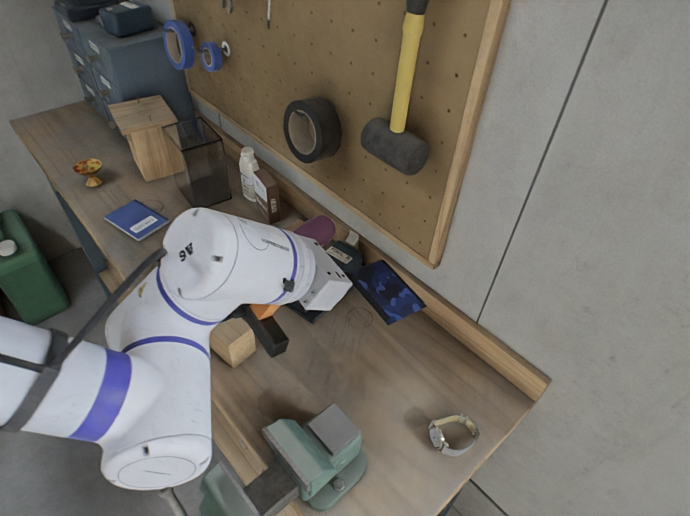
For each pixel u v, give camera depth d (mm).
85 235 1723
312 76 860
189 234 484
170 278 492
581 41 510
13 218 1844
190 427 441
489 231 738
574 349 716
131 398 427
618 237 581
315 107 813
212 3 1007
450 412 793
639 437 698
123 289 392
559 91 554
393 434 761
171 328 506
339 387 818
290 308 933
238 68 1050
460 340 897
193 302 504
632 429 702
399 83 637
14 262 1691
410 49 600
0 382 358
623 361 659
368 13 690
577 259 640
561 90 551
